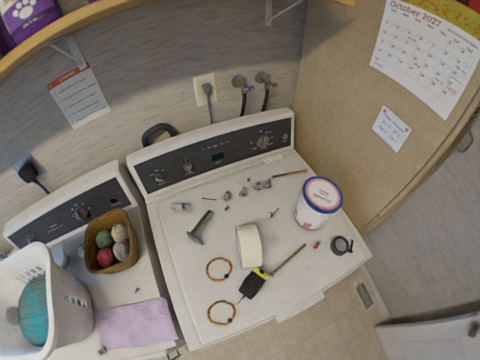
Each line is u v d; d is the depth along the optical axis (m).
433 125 0.243
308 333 1.179
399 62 0.243
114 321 0.513
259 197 0.660
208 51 0.483
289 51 0.543
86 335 0.465
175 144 0.631
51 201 0.572
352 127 0.514
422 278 0.739
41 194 0.636
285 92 0.712
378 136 0.430
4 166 0.442
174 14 0.347
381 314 1.132
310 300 0.486
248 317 0.480
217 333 0.466
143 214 0.748
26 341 0.404
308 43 0.479
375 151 0.464
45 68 0.308
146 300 0.545
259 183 0.650
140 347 0.475
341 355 1.047
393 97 0.319
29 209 0.571
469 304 0.380
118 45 0.368
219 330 0.470
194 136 0.639
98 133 0.574
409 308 0.853
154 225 0.672
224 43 0.471
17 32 0.108
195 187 0.737
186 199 0.682
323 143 0.692
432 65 0.166
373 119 0.420
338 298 1.269
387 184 0.463
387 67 0.283
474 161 0.317
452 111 0.177
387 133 0.392
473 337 0.241
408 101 0.282
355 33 0.302
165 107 0.608
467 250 0.421
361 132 0.487
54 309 0.319
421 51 0.170
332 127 0.604
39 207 0.567
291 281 0.516
